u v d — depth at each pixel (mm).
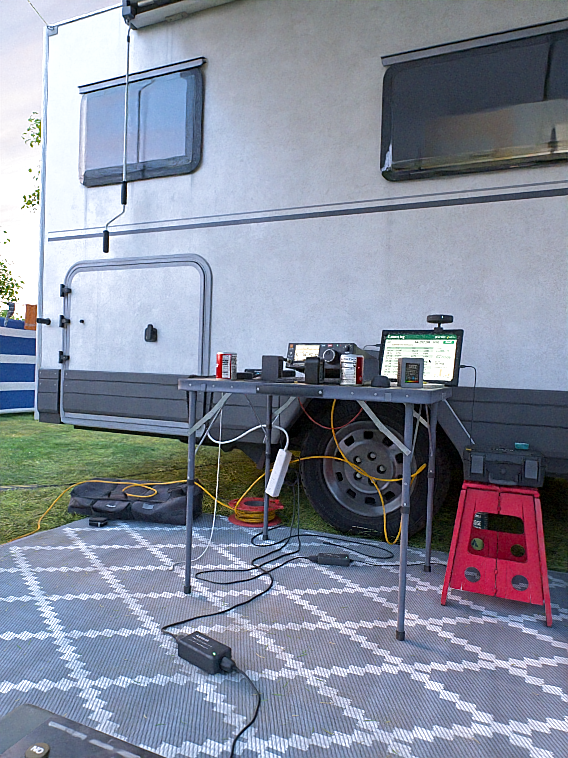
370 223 2186
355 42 2206
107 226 2640
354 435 2311
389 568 1919
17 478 3132
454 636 1437
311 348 1879
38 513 2451
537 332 1938
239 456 4247
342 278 2236
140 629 1418
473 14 2019
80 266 2810
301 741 1010
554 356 1917
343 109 2229
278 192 2353
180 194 2562
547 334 1925
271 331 2372
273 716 1079
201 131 2512
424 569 1902
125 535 2184
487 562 1596
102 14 2749
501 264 1986
